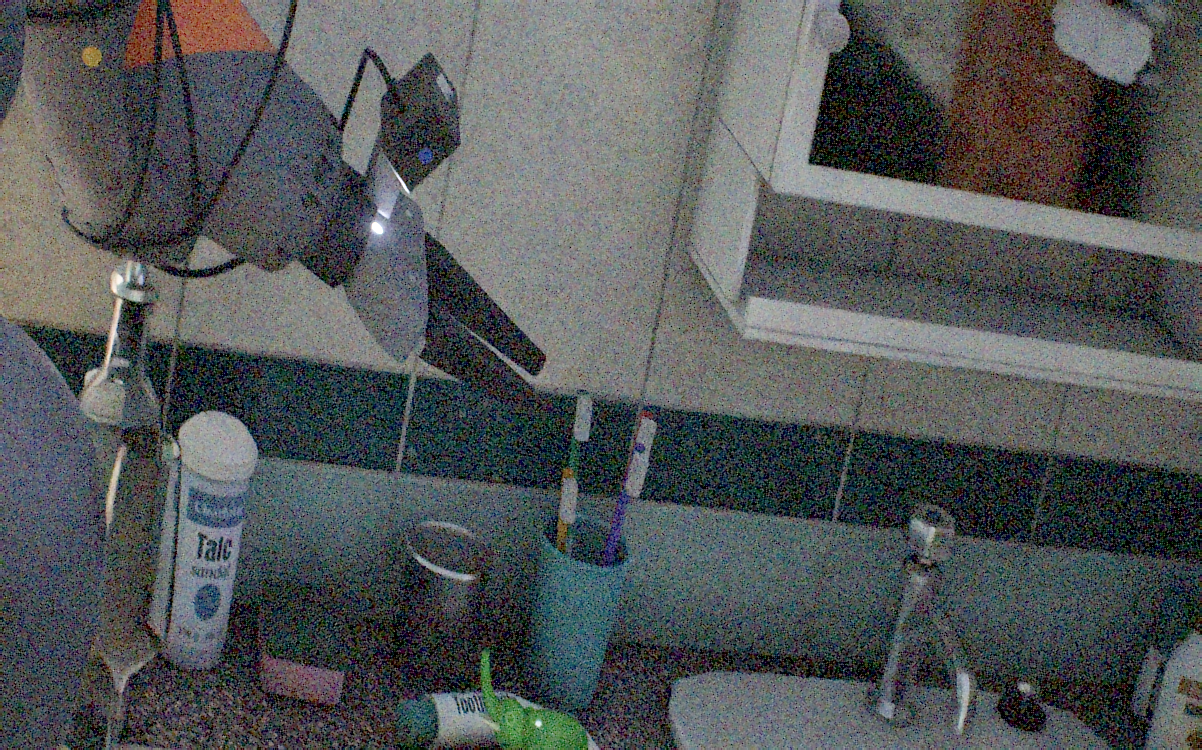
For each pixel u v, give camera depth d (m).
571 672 2.301
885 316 2.252
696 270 2.343
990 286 2.438
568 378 2.337
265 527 2.294
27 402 1.453
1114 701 2.591
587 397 2.295
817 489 2.448
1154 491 2.564
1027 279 2.447
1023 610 2.560
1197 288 2.426
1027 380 2.481
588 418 2.292
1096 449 2.528
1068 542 2.551
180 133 1.864
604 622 2.297
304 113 1.924
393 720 2.228
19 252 2.152
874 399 2.437
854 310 2.304
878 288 2.359
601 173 2.287
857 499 2.464
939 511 2.393
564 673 2.301
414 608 2.266
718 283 2.267
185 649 2.196
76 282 2.175
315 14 2.168
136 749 2.089
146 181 1.841
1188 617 2.548
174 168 1.865
